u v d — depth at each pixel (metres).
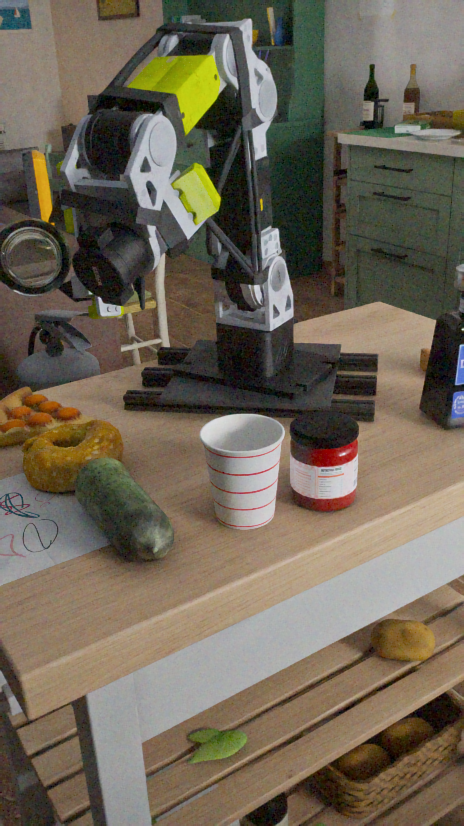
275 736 1.030
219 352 0.980
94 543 0.714
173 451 0.870
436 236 3.165
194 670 0.717
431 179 3.097
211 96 0.749
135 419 0.948
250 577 0.663
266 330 0.941
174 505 0.768
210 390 0.953
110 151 0.684
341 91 4.211
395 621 1.151
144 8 5.685
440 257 3.167
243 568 0.672
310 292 4.382
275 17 4.459
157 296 2.843
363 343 1.152
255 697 1.092
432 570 0.875
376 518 0.734
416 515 0.762
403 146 3.095
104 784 0.684
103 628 0.610
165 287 4.584
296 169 4.385
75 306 2.284
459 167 2.966
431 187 3.108
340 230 4.523
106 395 1.017
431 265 3.220
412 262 3.306
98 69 6.567
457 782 1.278
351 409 0.913
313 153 4.412
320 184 4.513
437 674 1.118
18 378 1.858
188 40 0.778
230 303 0.953
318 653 1.165
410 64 3.767
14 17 6.894
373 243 3.476
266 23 4.540
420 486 0.783
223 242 0.851
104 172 0.713
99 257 0.688
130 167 0.660
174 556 0.692
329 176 4.477
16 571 0.681
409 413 0.934
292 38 4.386
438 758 1.291
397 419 0.921
